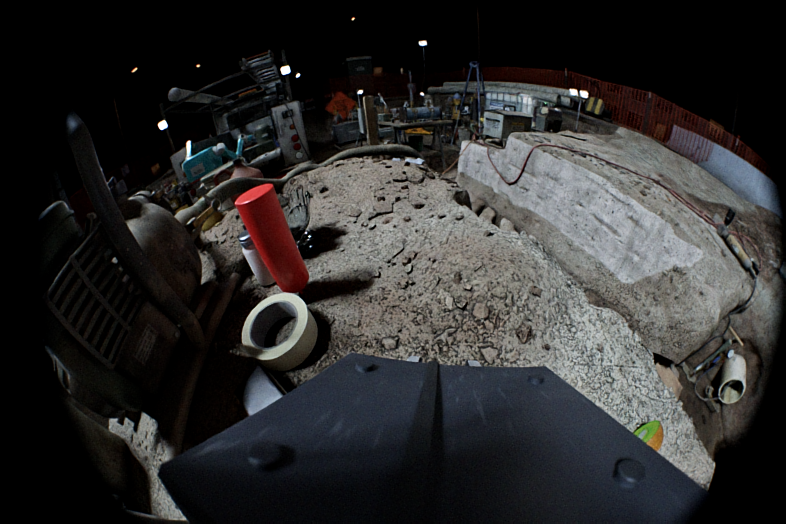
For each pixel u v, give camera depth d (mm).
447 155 4164
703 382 538
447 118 4521
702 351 607
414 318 306
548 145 953
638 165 1004
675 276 441
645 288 593
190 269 234
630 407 160
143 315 151
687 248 386
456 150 4495
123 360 98
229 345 272
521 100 2899
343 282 366
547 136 1124
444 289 318
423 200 526
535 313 270
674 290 440
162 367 165
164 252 180
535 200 1121
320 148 6076
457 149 4588
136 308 114
